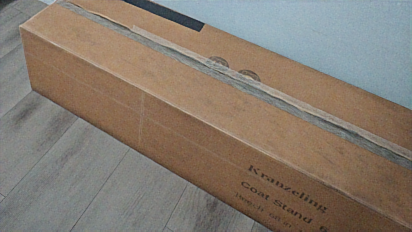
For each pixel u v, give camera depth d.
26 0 1.472
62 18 1.009
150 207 0.896
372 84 0.932
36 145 0.995
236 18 1.043
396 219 0.664
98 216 0.870
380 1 0.818
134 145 0.994
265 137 0.773
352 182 0.711
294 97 0.864
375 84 0.928
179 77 0.882
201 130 0.811
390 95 0.922
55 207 0.877
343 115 0.836
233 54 0.956
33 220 0.851
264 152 0.746
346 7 0.864
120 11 1.053
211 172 0.881
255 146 0.754
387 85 0.913
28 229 0.835
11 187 0.904
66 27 0.984
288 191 0.773
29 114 1.068
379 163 0.749
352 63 0.930
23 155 0.970
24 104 1.093
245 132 0.778
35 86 1.108
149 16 1.048
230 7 1.034
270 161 0.748
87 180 0.934
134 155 0.998
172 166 0.951
